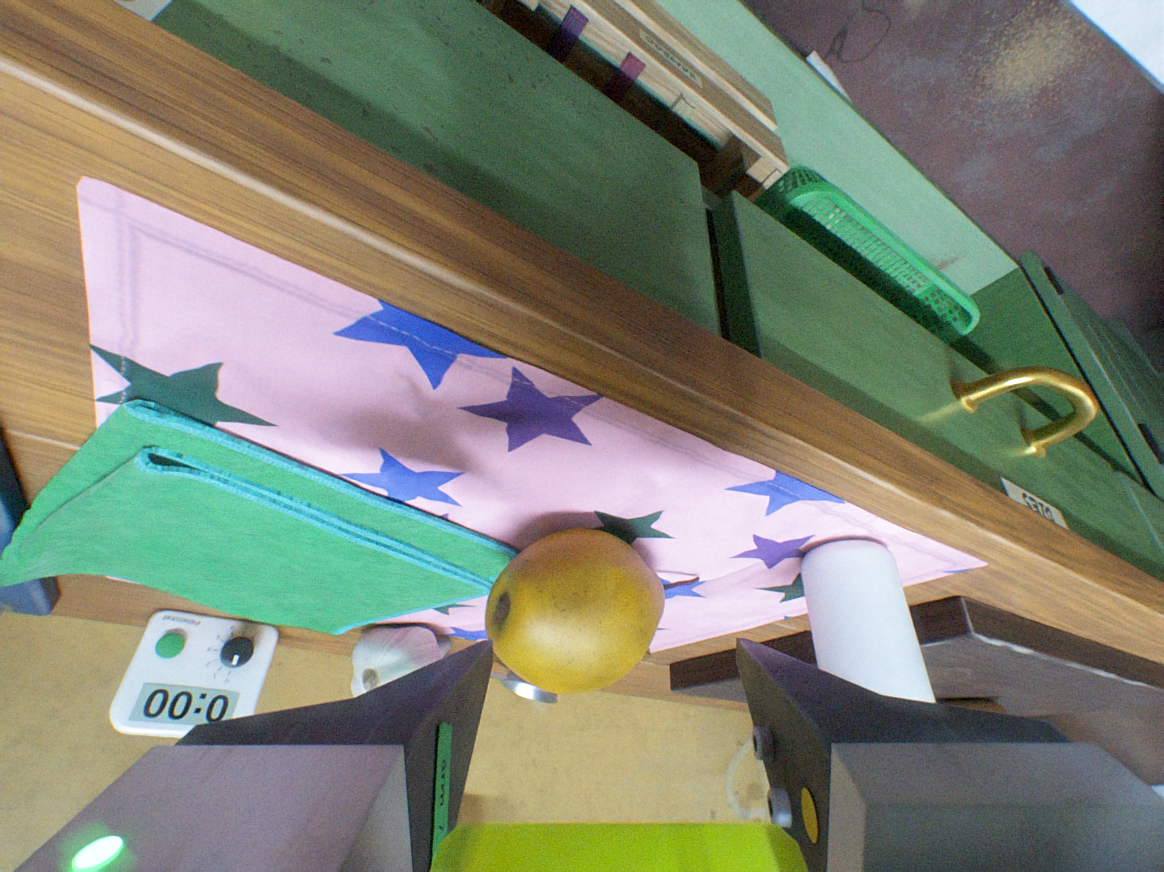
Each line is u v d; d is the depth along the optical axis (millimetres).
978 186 1032
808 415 192
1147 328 1319
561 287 148
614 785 564
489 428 177
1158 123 930
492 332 141
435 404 165
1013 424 366
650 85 608
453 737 109
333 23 160
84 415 178
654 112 632
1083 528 352
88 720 378
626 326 156
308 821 70
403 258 123
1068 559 277
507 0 547
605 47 579
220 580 286
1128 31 174
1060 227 1099
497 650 202
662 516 227
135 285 130
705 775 629
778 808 101
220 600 308
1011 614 322
